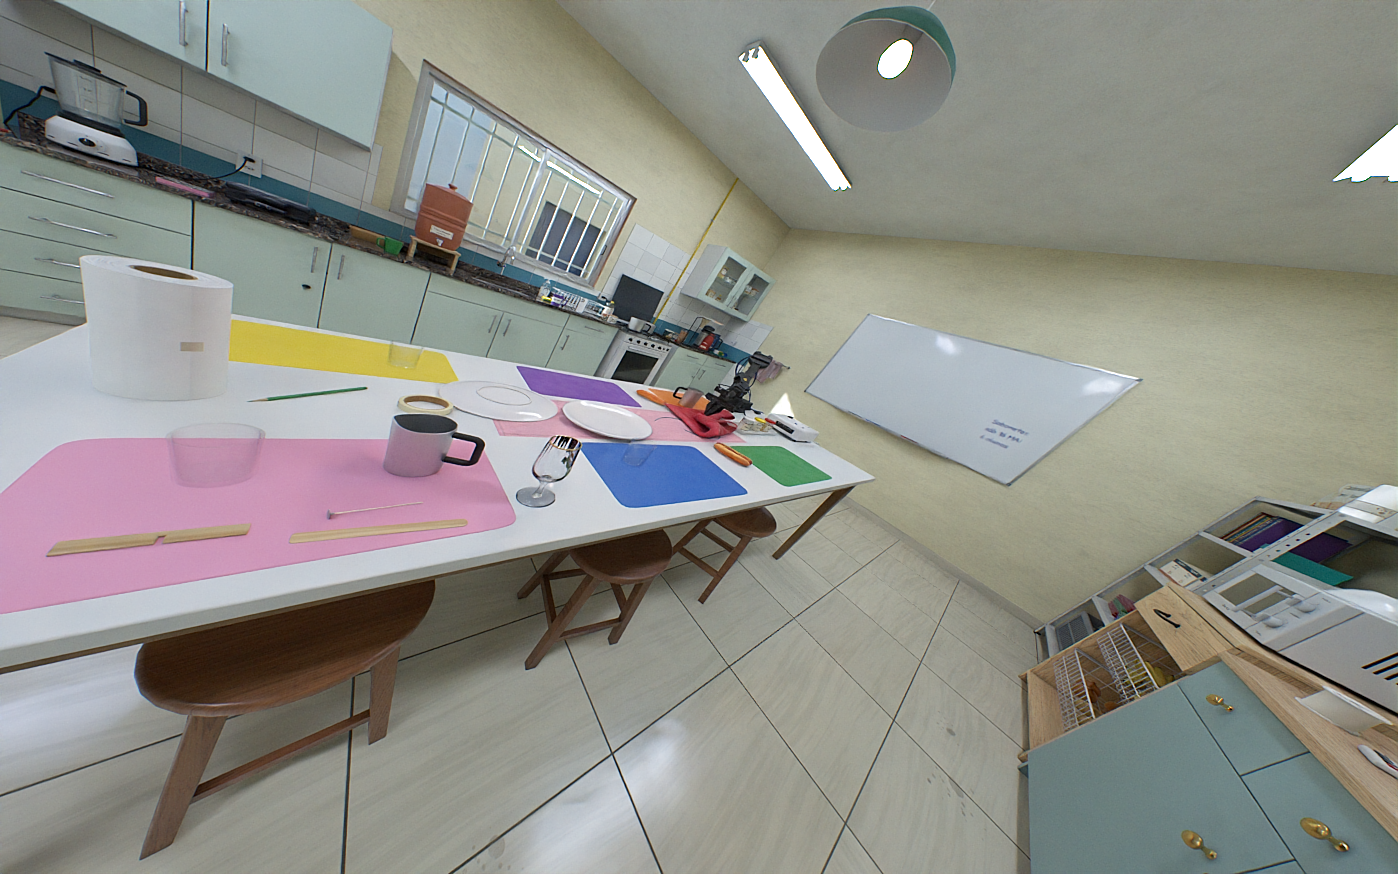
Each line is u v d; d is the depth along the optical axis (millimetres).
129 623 260
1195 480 1848
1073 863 788
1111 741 982
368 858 562
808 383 3458
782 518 2305
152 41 1279
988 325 2547
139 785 547
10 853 466
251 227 1551
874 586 1931
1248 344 1799
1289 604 989
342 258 1741
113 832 505
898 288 3011
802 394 3485
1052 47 1224
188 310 435
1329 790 604
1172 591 1350
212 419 473
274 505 389
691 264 3485
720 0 1538
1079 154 1593
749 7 1517
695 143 2780
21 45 1295
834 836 815
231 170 1710
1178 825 711
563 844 651
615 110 2371
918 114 855
